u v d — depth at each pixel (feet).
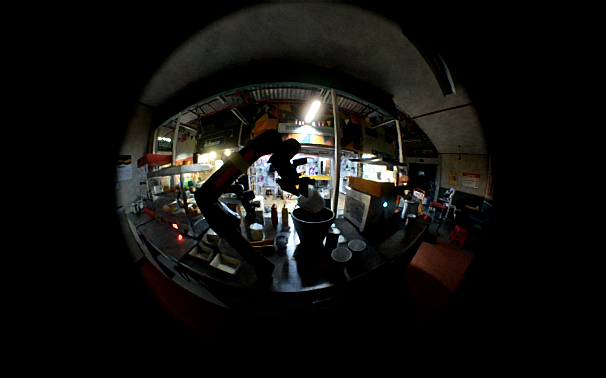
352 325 0.844
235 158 0.650
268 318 1.214
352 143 14.986
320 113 13.452
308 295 0.922
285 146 0.974
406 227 1.897
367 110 12.040
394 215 2.486
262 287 0.852
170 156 1.676
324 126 13.823
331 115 13.737
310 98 10.560
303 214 2.307
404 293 1.134
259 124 12.411
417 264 2.056
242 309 1.153
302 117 13.203
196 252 0.923
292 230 2.526
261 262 0.893
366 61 1.380
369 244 1.730
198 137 10.360
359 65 1.709
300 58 1.824
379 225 2.321
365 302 1.603
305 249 1.826
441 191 5.698
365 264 1.230
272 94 10.030
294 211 2.116
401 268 2.229
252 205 2.171
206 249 1.099
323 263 1.378
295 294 0.888
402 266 2.304
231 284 0.724
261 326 0.846
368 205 2.133
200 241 1.272
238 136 12.151
